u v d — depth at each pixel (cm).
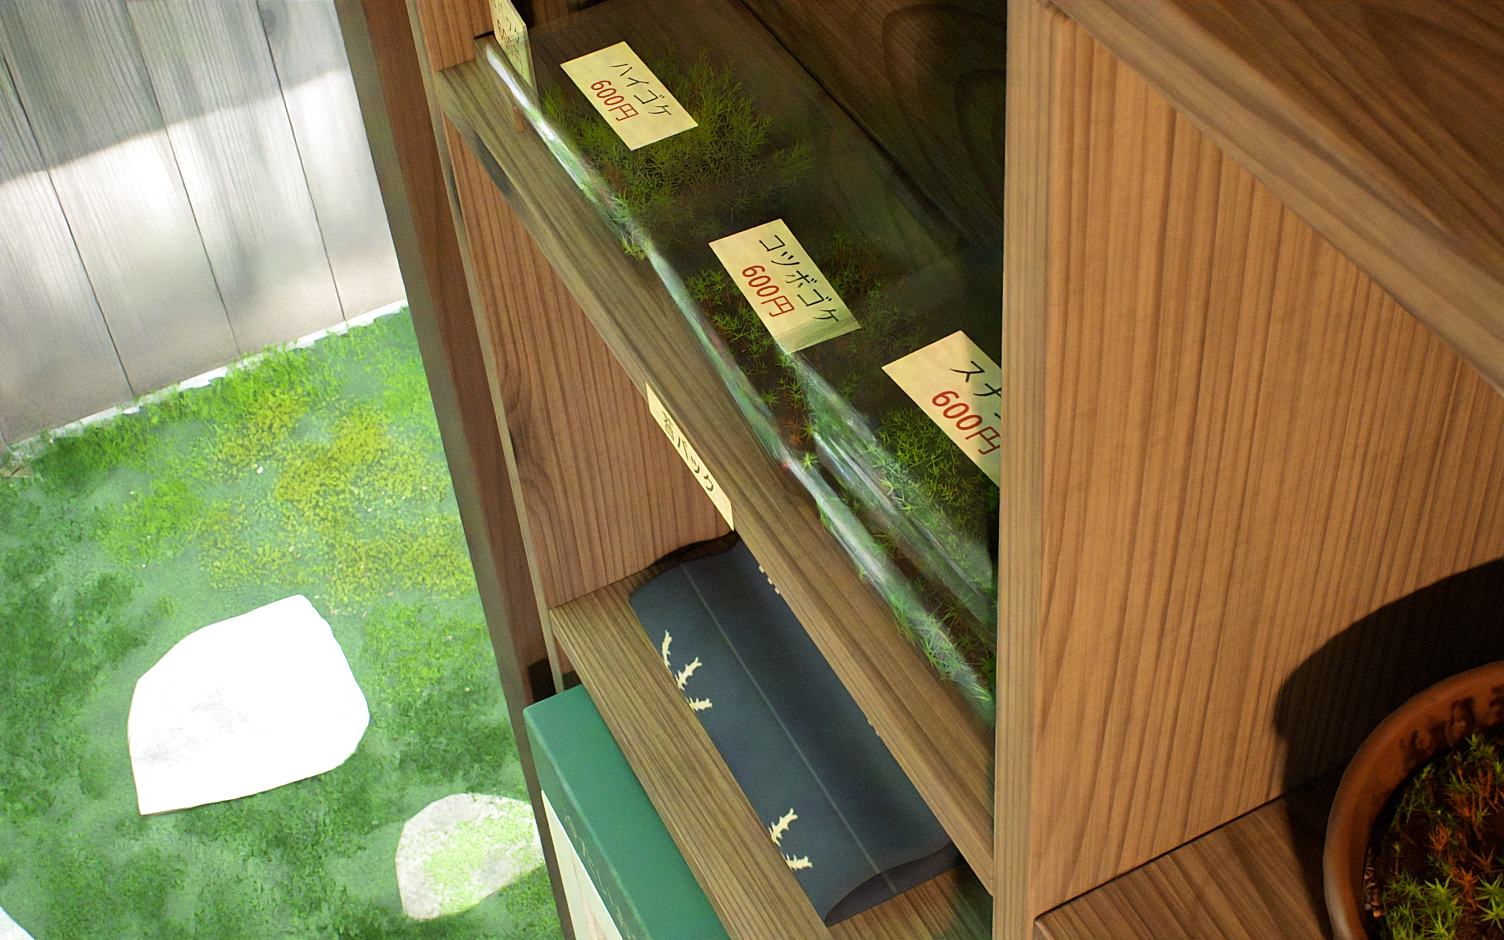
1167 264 47.8
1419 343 54.4
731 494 77.9
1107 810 62.3
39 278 258.5
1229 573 57.2
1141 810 63.3
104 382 272.3
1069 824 61.8
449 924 216.0
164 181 258.0
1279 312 50.9
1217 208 47.4
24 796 231.9
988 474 62.7
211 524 259.0
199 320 273.0
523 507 119.2
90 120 248.3
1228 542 56.2
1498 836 53.3
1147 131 44.7
